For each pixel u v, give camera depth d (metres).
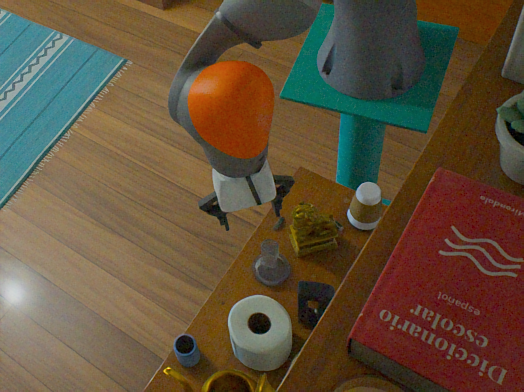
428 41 1.662
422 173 0.712
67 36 3.341
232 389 1.206
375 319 0.588
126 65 3.145
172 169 2.740
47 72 3.217
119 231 2.616
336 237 1.435
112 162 2.823
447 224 0.626
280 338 1.235
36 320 2.462
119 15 3.363
